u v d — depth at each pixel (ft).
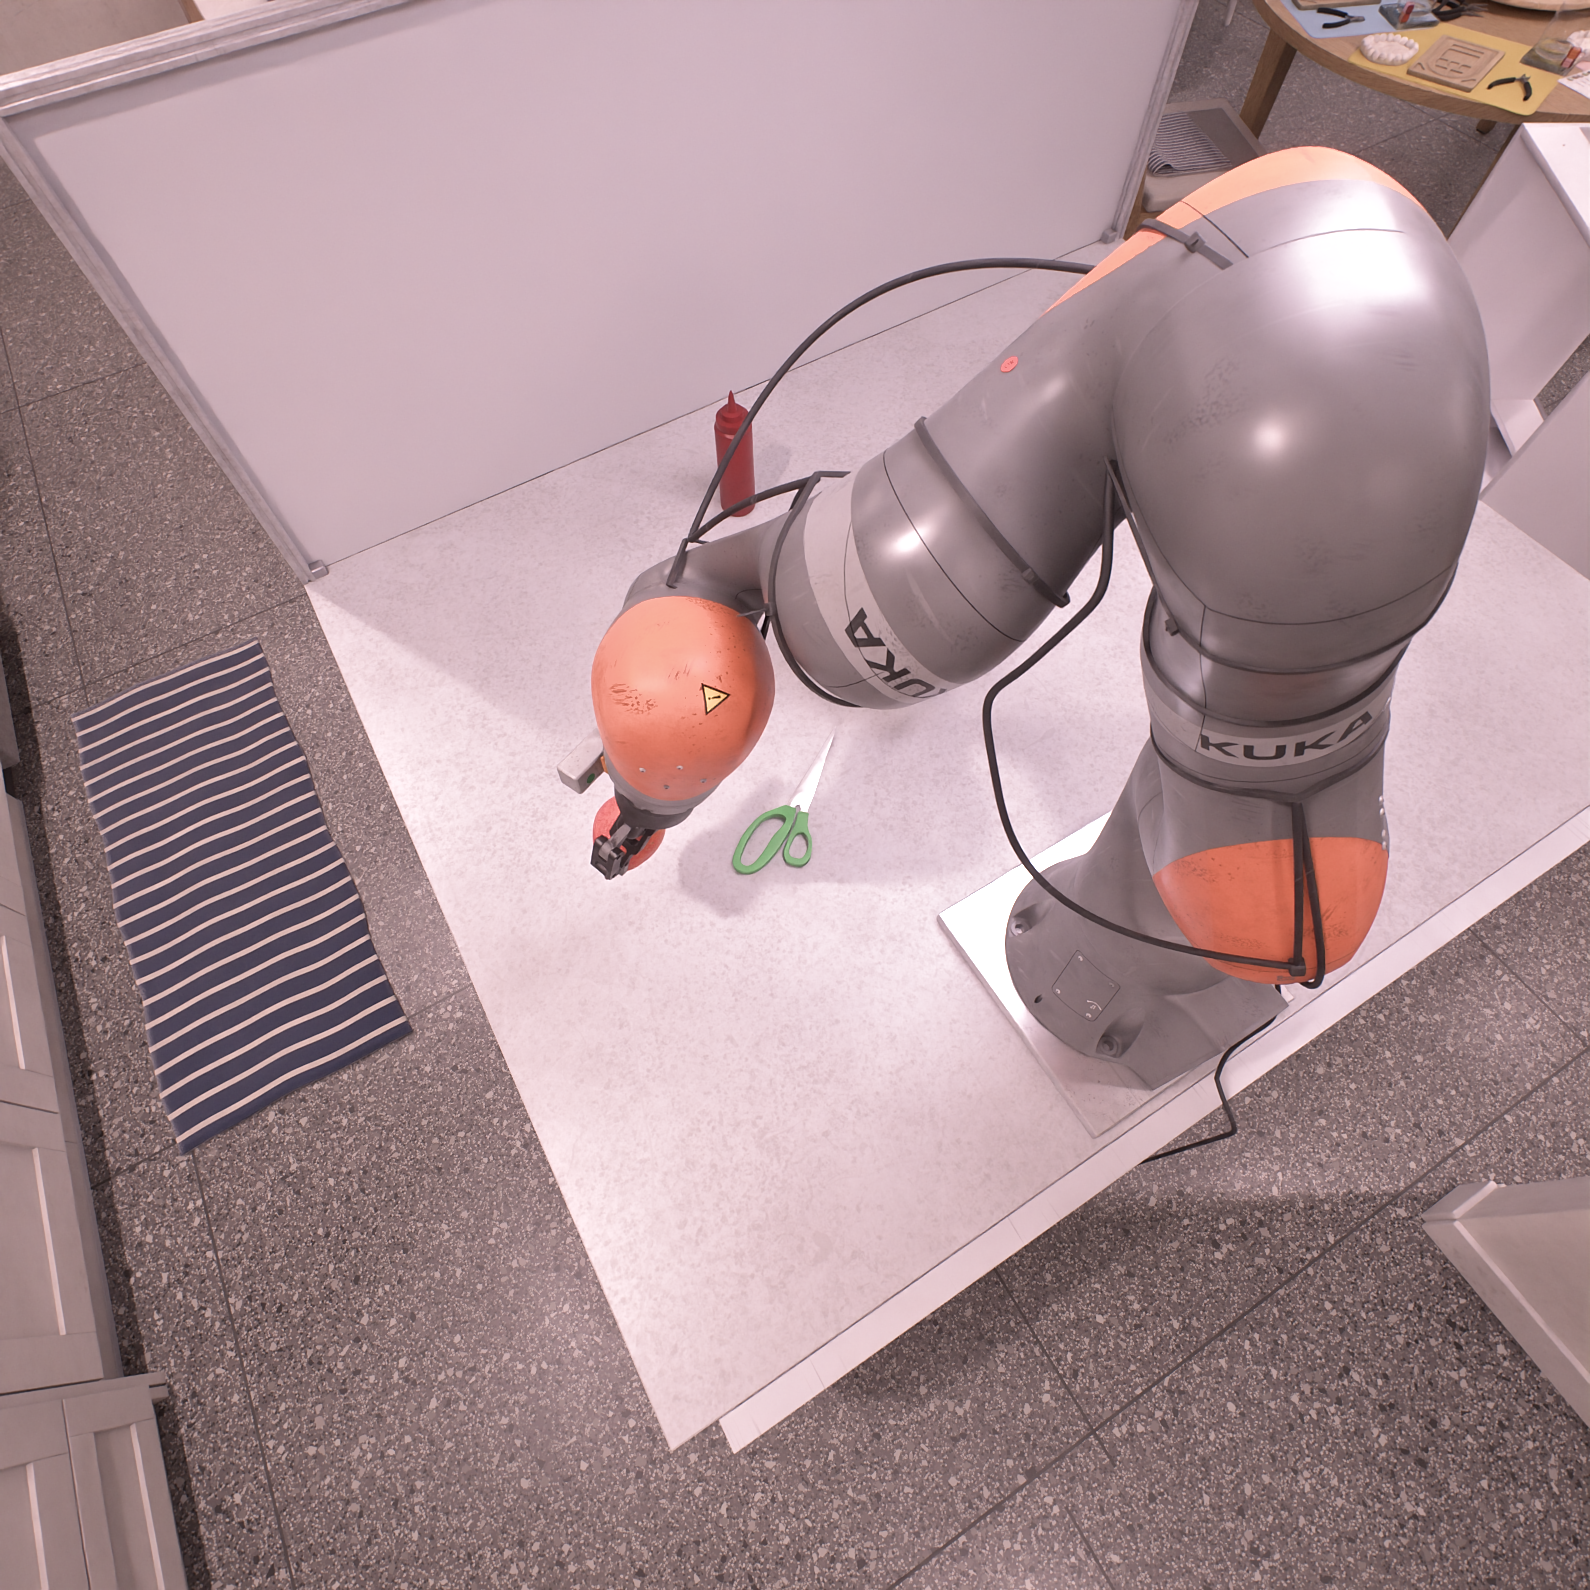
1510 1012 5.716
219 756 6.953
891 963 3.459
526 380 4.331
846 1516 4.622
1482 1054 5.600
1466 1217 4.869
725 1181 3.109
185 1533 4.681
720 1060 3.306
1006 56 4.336
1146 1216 5.233
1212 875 2.009
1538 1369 4.819
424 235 3.609
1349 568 1.069
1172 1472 4.662
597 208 3.882
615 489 4.732
